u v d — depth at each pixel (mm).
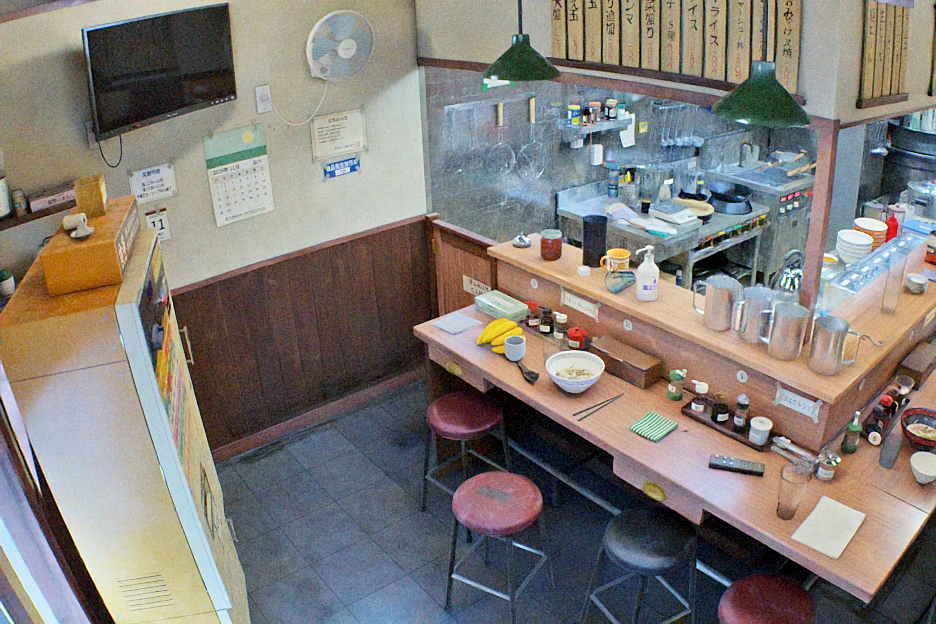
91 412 1638
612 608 2632
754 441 2183
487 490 2481
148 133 2765
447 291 3970
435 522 3128
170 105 2588
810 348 2270
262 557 2920
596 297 2713
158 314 1838
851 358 2196
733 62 2131
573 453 3493
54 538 1780
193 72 2647
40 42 2312
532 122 4076
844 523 1817
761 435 2163
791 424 2176
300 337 3618
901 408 2298
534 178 4253
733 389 2334
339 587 2773
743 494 1985
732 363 2306
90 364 1589
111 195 2749
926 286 2602
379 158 3560
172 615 1983
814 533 1804
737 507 1937
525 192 4270
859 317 2458
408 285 3952
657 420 2334
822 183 2041
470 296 3808
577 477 3377
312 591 2749
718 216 4693
